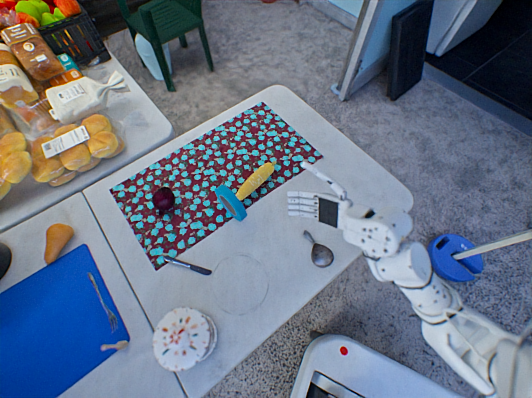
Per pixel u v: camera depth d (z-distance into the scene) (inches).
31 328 28.93
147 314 29.47
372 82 89.07
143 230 34.16
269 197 36.23
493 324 22.77
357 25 69.05
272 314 29.31
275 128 42.00
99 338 28.33
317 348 40.04
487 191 68.88
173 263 32.13
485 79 88.84
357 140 77.39
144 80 91.00
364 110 83.03
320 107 83.85
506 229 63.95
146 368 27.09
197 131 41.97
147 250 32.89
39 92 40.33
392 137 77.77
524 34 99.70
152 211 35.40
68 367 27.19
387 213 22.24
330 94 86.58
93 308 29.74
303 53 96.88
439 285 22.18
